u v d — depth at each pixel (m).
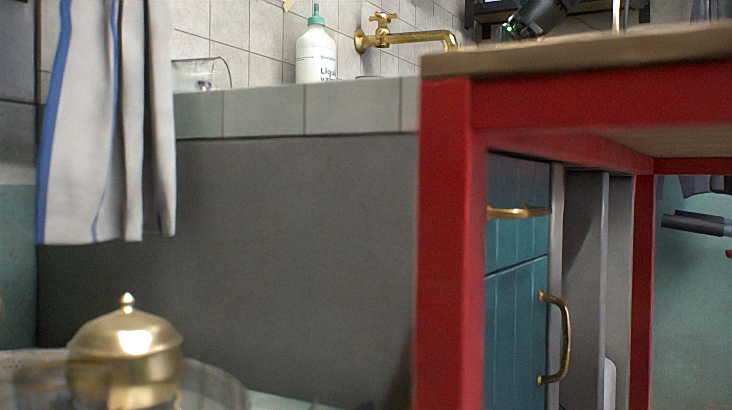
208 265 0.670
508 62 0.343
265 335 0.636
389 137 0.569
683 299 1.901
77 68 0.594
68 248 0.776
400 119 0.563
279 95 0.624
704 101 0.299
